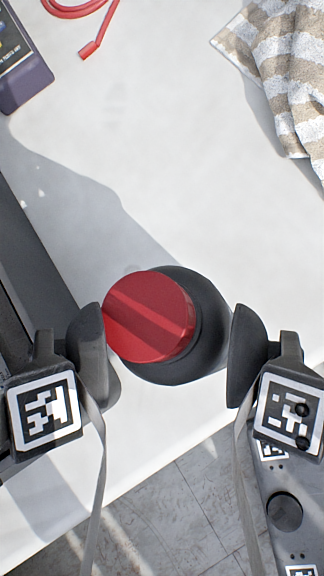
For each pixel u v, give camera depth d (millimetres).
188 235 321
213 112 338
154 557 967
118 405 309
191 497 971
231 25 345
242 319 125
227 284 305
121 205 343
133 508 1003
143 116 356
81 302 335
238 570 914
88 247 344
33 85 380
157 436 296
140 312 129
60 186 364
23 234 319
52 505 307
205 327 148
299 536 758
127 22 381
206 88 344
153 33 371
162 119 350
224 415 287
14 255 272
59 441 102
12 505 315
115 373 305
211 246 314
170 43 363
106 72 376
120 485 297
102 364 118
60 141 375
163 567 957
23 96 385
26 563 1047
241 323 124
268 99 308
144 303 129
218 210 319
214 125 335
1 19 382
